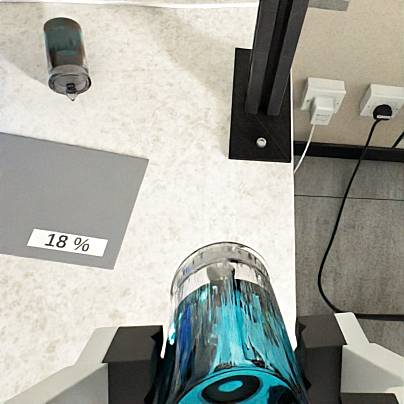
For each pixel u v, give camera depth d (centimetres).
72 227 33.1
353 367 9.8
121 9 43.9
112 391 9.2
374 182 128.1
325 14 82.1
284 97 42.6
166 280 33.0
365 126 116.8
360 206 123.5
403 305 112.9
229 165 38.6
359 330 10.7
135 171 36.2
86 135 36.9
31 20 41.0
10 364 28.5
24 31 40.3
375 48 90.7
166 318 31.8
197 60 43.1
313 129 107.2
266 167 39.3
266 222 36.9
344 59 93.2
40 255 31.7
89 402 8.7
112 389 9.2
